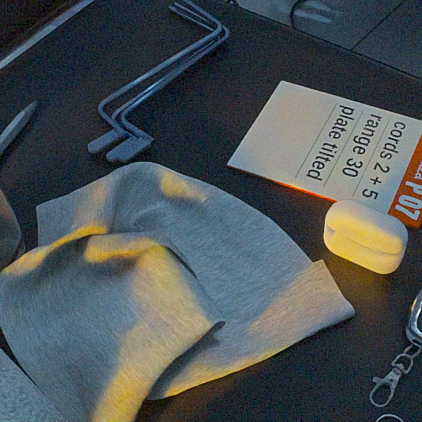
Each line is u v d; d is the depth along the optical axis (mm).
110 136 548
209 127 564
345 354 437
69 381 424
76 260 475
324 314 447
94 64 619
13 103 592
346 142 542
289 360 436
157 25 651
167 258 457
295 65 607
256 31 639
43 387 416
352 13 1506
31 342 441
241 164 532
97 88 599
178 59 597
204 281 471
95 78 607
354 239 453
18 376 403
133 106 564
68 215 502
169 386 415
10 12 645
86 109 583
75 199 510
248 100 582
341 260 480
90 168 541
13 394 388
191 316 424
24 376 408
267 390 424
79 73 612
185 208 507
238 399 421
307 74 599
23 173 541
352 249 462
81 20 662
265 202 514
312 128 553
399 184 514
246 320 451
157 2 674
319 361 435
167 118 572
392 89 584
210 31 634
